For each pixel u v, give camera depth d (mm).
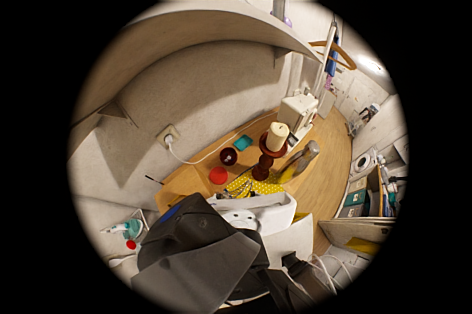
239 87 342
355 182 584
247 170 434
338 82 1107
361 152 616
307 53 100
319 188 978
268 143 206
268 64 287
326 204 825
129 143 164
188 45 81
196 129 381
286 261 156
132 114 125
